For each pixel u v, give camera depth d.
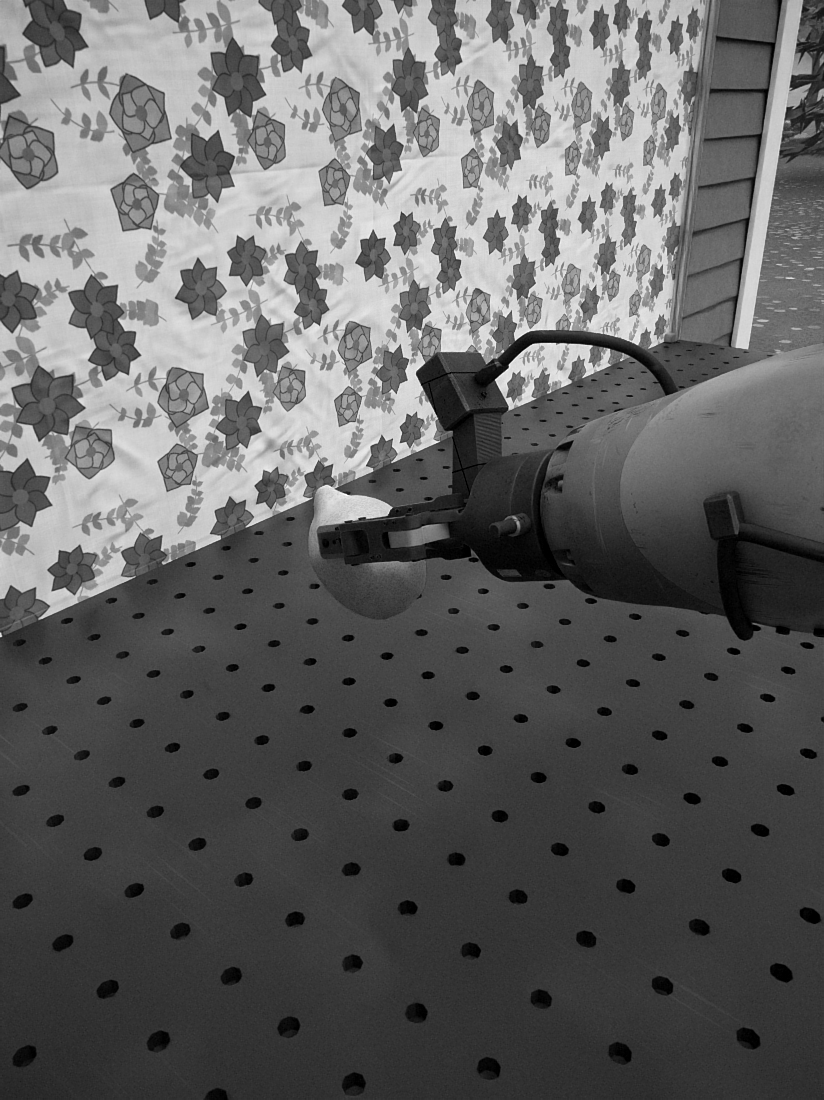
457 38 1.100
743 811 0.612
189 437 0.951
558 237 1.411
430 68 1.078
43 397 0.808
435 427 1.298
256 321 0.978
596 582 0.430
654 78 1.505
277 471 1.070
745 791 0.630
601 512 0.406
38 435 0.815
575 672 0.768
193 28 0.820
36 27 0.714
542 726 0.702
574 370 1.578
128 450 0.896
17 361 0.780
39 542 0.847
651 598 0.419
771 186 2.327
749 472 0.345
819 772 0.646
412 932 0.528
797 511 0.332
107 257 0.818
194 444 0.959
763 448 0.342
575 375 1.586
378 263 1.104
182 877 0.571
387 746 0.684
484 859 0.578
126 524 0.920
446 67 1.099
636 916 0.535
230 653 0.808
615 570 0.414
